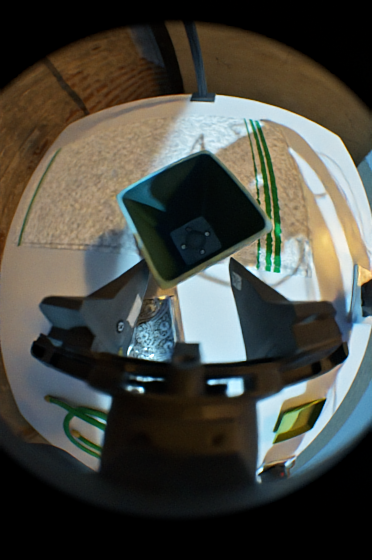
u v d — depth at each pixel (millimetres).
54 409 210
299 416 126
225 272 187
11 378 257
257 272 180
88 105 454
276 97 522
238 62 306
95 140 265
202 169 129
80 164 258
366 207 142
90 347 57
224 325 179
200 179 142
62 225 240
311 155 177
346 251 153
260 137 195
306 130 182
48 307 53
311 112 464
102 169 240
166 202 155
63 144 310
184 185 142
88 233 224
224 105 224
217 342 178
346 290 147
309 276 161
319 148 174
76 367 59
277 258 173
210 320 183
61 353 60
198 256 186
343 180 159
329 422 475
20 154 271
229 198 126
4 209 309
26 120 192
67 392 207
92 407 194
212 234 186
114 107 296
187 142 216
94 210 228
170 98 257
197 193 161
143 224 141
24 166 318
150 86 764
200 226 190
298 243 169
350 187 154
